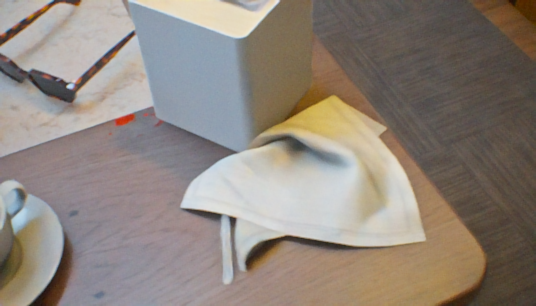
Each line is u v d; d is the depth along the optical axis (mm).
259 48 616
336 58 1909
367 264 610
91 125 741
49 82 746
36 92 781
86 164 706
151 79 697
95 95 772
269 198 652
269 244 629
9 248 590
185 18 624
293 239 632
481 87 1804
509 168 1619
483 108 1753
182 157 705
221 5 634
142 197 673
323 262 614
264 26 609
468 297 595
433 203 651
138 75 791
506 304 1388
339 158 651
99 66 763
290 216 637
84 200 675
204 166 696
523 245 1477
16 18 875
